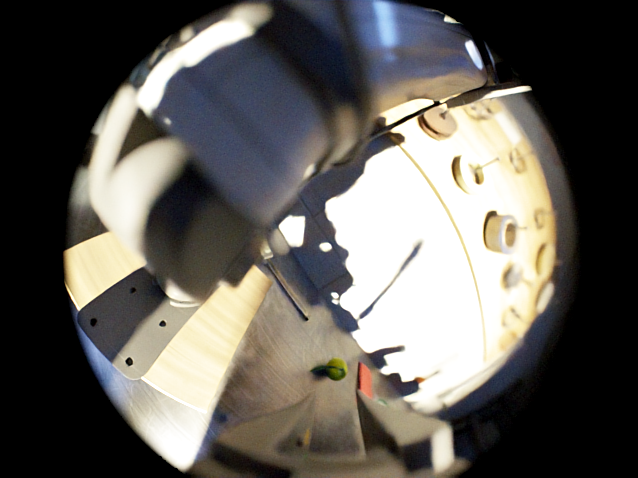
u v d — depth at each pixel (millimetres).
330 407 127
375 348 352
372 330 348
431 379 300
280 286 237
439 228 264
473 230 216
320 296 345
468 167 193
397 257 306
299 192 356
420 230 281
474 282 236
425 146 224
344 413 131
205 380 51
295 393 114
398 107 219
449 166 214
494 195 175
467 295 251
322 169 59
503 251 146
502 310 184
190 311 73
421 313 300
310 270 377
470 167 191
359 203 315
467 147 180
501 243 147
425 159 232
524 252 141
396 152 268
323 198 339
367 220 316
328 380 170
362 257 331
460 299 260
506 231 156
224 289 124
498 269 192
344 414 129
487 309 210
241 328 114
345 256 343
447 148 205
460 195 217
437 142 211
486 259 207
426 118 177
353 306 355
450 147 201
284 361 141
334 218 338
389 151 272
